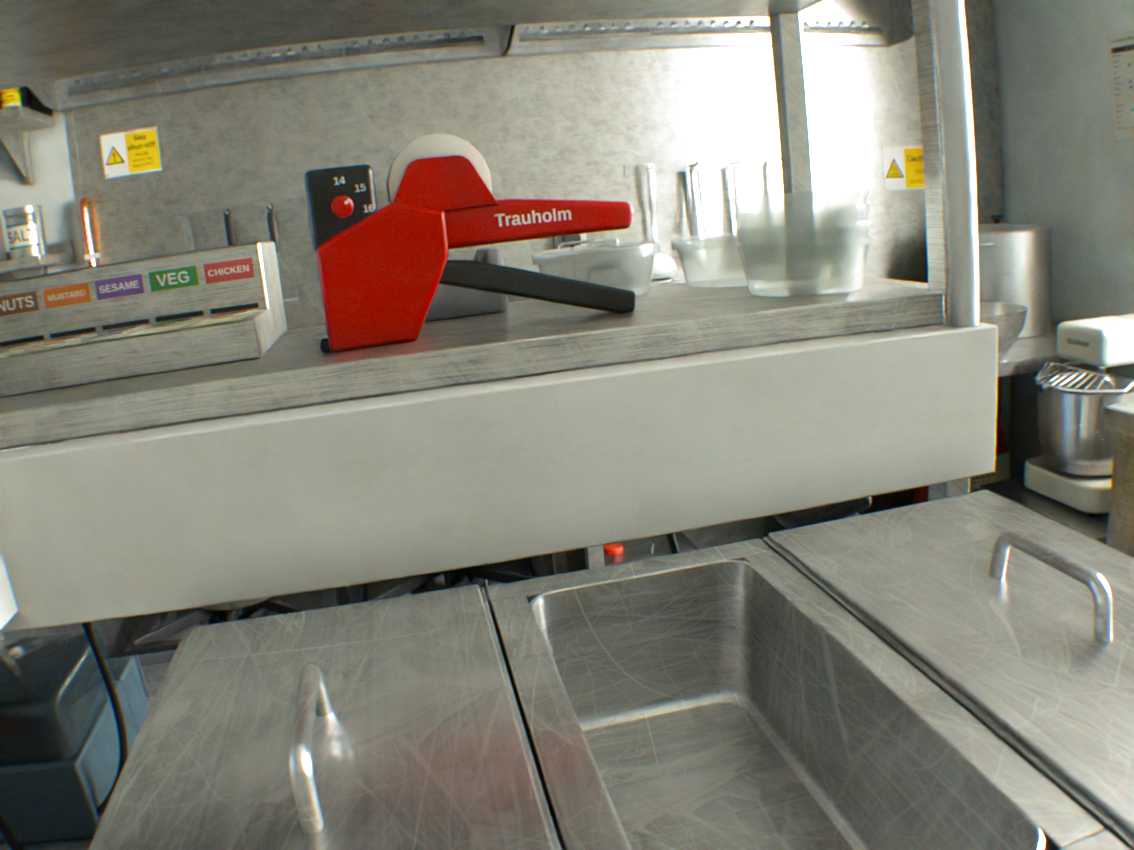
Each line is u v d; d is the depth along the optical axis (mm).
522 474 556
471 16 732
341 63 2155
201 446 511
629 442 565
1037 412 1916
